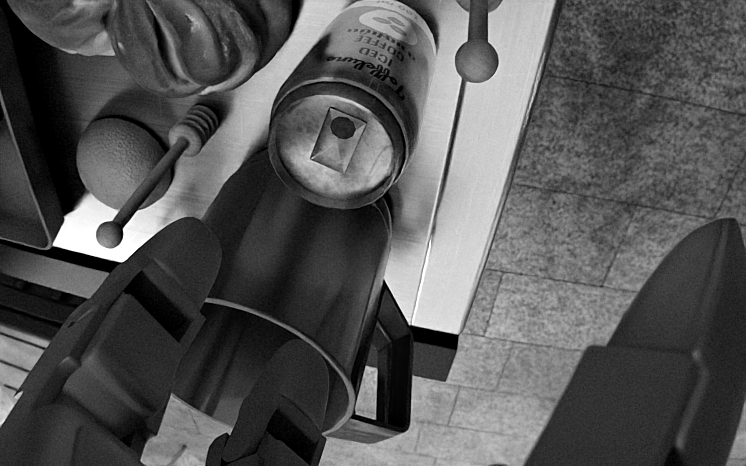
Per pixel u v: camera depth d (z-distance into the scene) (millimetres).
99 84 298
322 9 246
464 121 271
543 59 242
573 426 56
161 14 215
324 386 176
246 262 221
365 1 225
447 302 361
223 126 302
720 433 55
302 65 179
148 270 135
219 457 145
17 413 88
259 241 232
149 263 135
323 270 235
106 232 218
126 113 308
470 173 291
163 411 113
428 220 318
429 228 322
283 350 179
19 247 434
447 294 356
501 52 243
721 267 61
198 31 225
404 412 284
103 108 309
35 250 434
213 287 210
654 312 63
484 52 138
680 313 59
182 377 274
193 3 213
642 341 60
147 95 297
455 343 403
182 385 272
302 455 162
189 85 250
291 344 182
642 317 64
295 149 180
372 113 163
